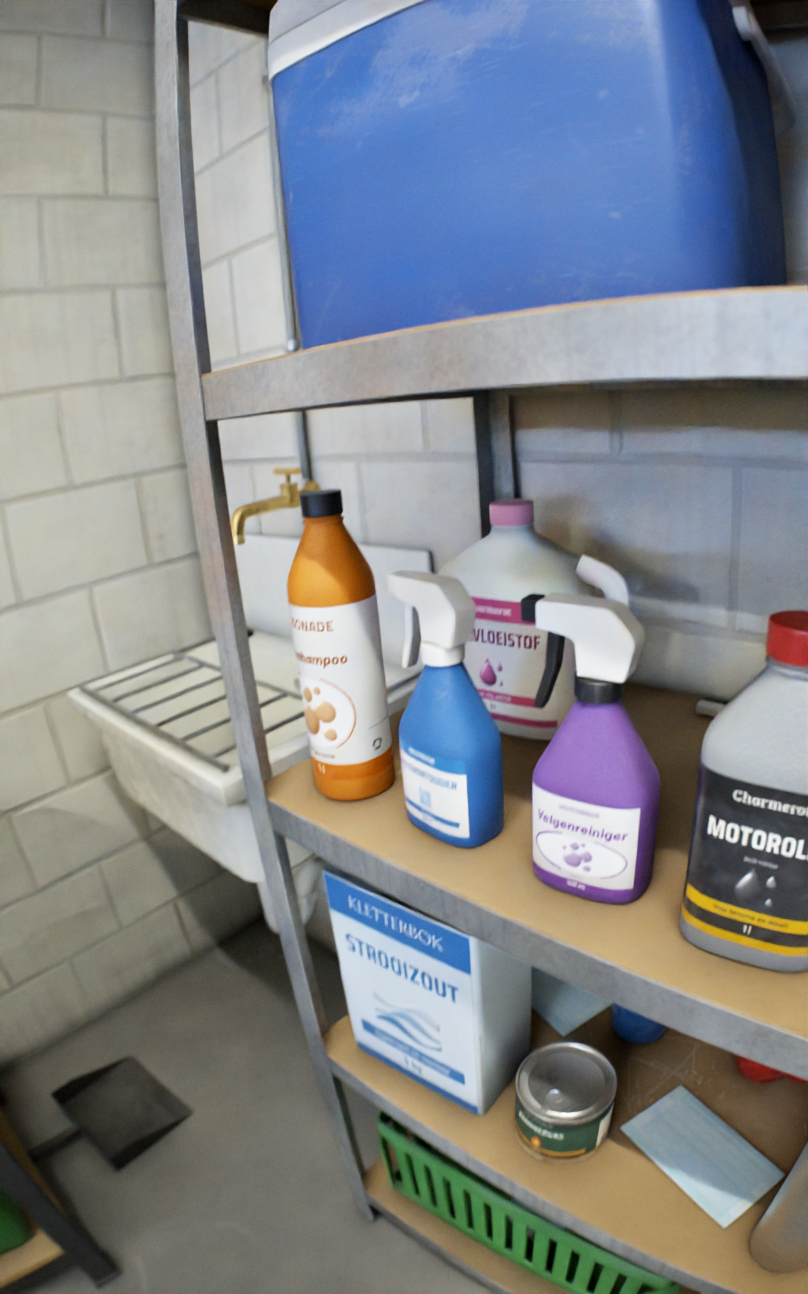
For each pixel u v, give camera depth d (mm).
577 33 311
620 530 824
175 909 1598
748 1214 515
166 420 1388
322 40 411
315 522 588
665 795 611
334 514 588
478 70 357
